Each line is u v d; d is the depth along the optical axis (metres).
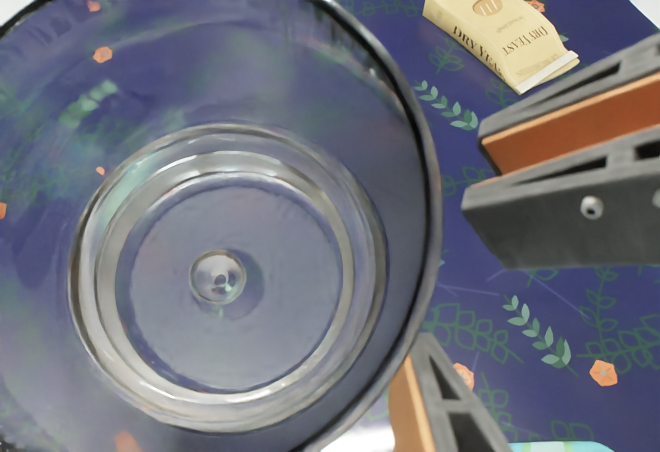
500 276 0.487
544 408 0.433
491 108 0.560
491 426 0.069
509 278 0.485
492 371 0.456
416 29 0.621
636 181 0.061
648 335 0.435
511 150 0.087
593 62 0.559
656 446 0.402
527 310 0.470
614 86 0.071
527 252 0.082
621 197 0.063
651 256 0.067
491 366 0.458
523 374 0.449
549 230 0.076
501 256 0.086
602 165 0.067
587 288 0.464
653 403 0.414
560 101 0.077
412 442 0.076
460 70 0.586
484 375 0.456
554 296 0.468
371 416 0.462
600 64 0.074
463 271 0.497
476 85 0.575
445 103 0.573
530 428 0.430
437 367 0.085
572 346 0.447
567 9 0.596
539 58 0.564
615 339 0.440
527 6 0.574
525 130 0.083
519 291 0.478
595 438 0.412
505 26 0.565
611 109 0.072
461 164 0.540
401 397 0.088
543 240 0.078
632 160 0.062
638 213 0.064
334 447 0.458
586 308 0.457
